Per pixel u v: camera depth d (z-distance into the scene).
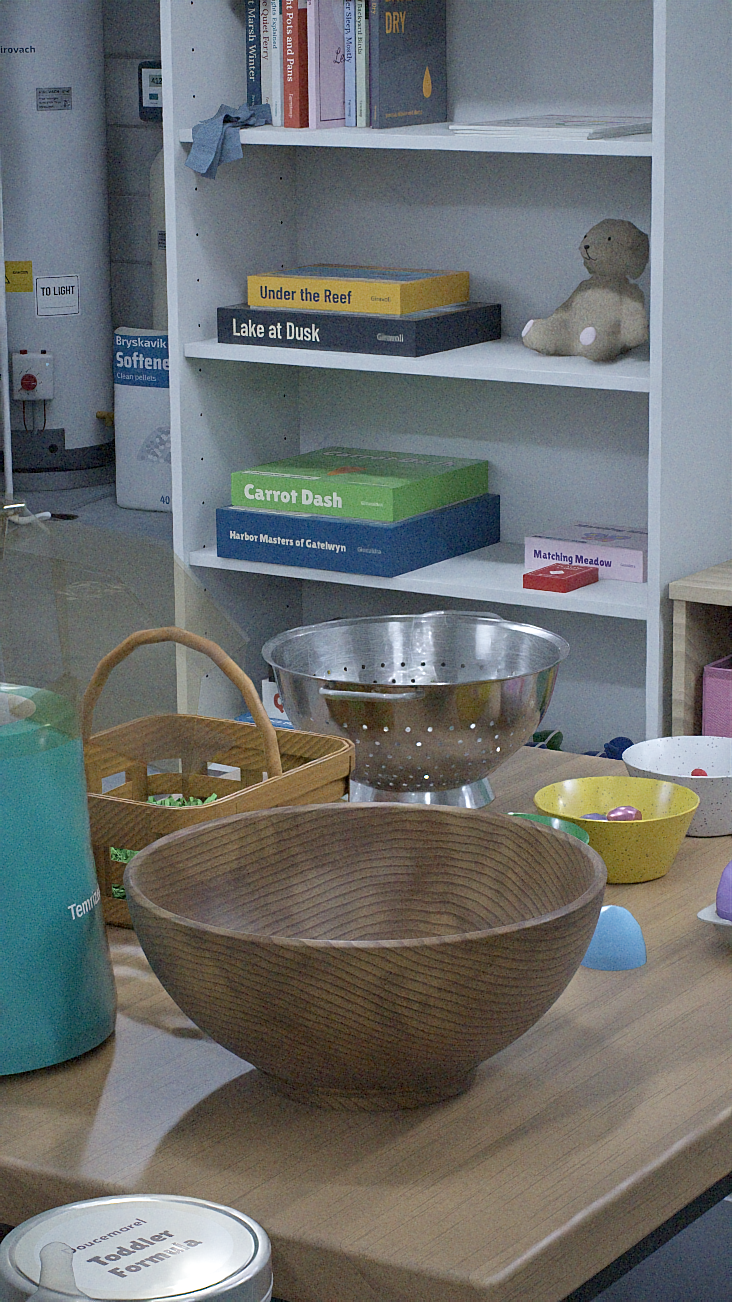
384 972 1.528
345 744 2.023
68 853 1.676
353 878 1.767
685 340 3.950
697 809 2.088
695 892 1.981
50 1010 1.667
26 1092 1.649
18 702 1.722
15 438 8.891
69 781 1.674
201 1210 1.405
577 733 4.433
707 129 3.934
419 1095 1.622
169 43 4.217
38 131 8.716
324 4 4.175
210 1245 1.367
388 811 1.768
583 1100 1.629
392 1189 1.516
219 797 2.103
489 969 1.546
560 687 4.434
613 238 4.092
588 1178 1.527
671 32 3.820
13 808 1.644
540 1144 1.570
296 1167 1.544
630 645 4.357
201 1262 1.349
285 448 4.567
